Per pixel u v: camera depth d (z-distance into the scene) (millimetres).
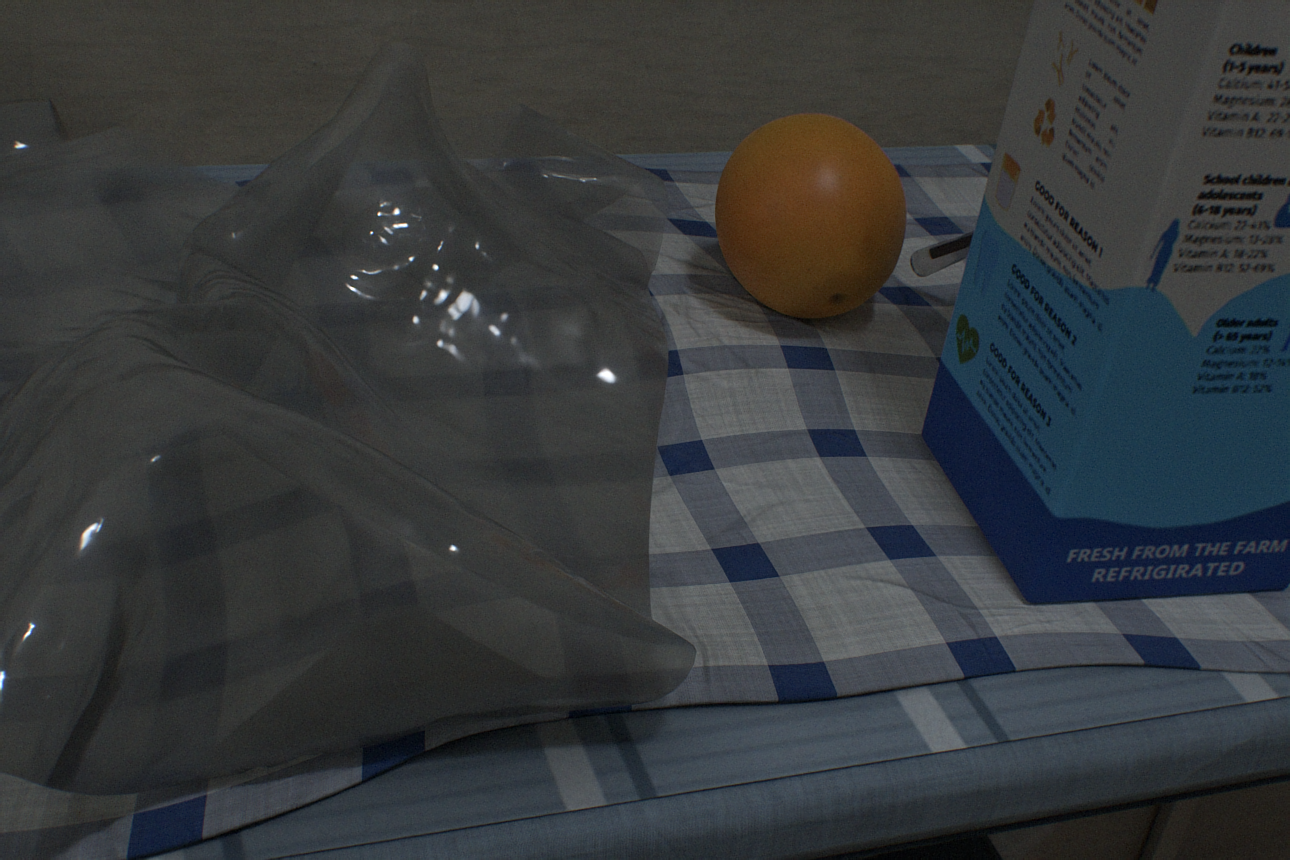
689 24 740
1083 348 416
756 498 478
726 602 436
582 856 368
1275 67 368
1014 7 783
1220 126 373
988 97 807
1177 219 386
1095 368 410
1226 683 433
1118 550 444
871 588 449
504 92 732
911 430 519
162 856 345
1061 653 433
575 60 733
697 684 405
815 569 453
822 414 521
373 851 354
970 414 478
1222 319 406
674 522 464
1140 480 431
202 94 693
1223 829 1221
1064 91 421
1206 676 435
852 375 543
